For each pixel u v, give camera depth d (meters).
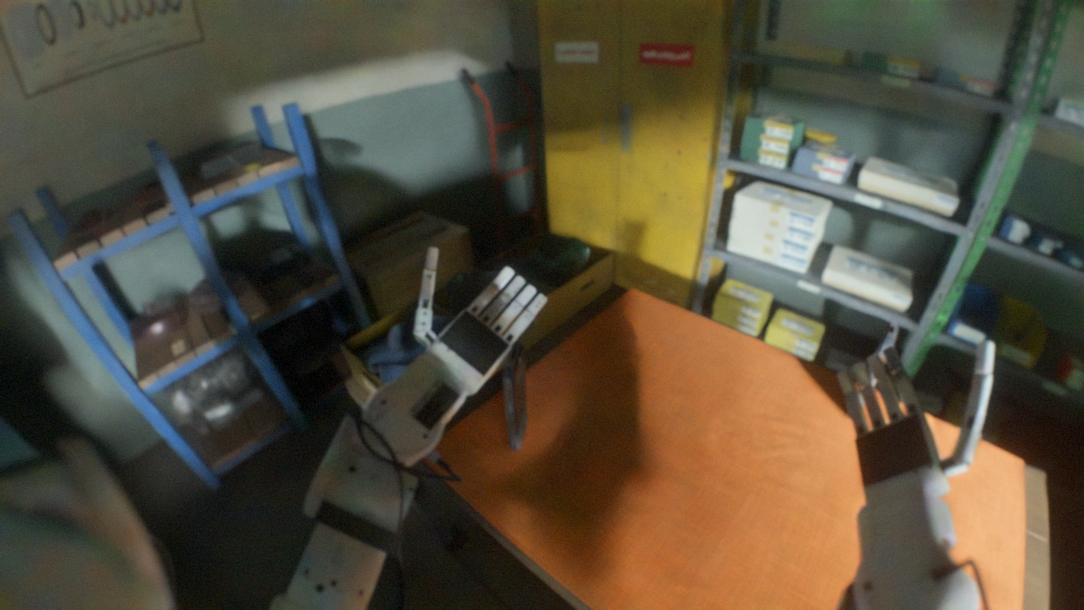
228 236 1.700
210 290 1.446
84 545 0.085
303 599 0.310
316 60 1.666
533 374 0.864
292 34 1.534
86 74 1.014
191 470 1.593
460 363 0.500
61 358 1.272
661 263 2.009
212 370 1.567
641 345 0.915
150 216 1.042
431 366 0.439
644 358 0.882
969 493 0.544
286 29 1.505
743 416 0.739
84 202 1.183
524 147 2.826
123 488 1.491
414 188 2.371
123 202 1.289
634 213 1.969
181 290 1.615
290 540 1.358
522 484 0.663
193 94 1.350
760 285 2.156
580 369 0.868
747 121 1.426
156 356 1.278
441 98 2.245
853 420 0.409
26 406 1.186
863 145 1.475
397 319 0.907
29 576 0.060
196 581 1.198
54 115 0.986
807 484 0.614
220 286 1.299
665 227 1.890
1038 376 1.012
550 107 1.969
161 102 1.270
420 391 0.423
